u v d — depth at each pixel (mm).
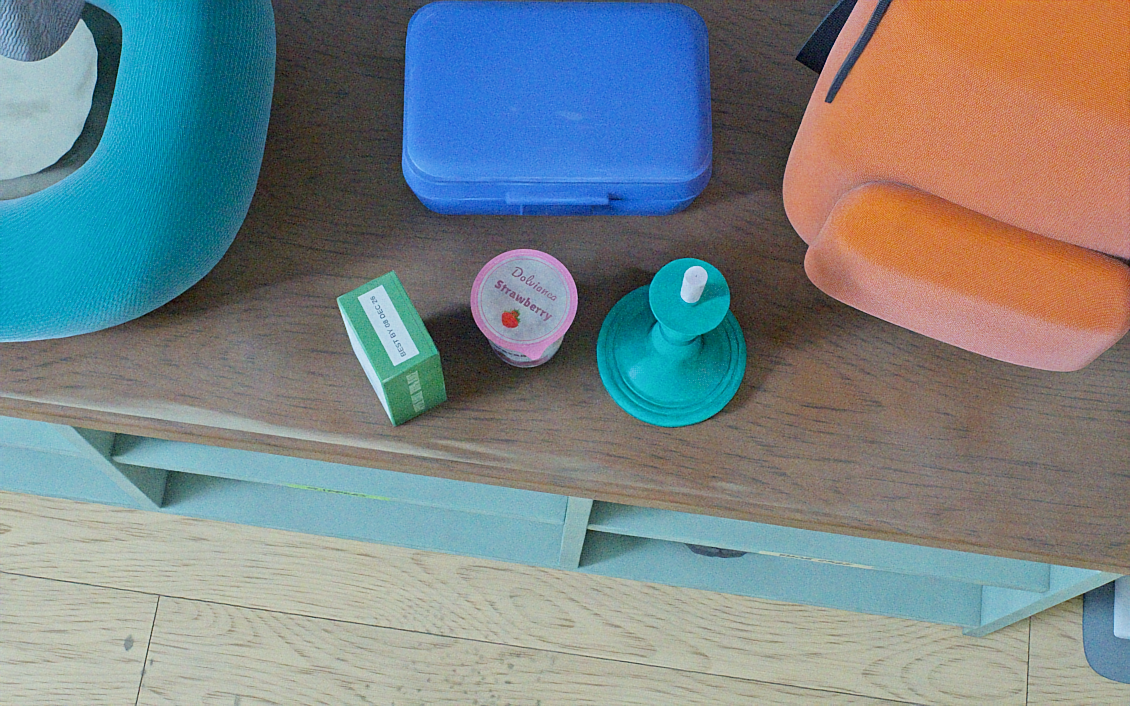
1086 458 1025
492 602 1447
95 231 946
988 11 777
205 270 1004
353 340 980
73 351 1036
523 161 1003
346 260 1059
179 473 1417
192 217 962
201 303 1048
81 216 947
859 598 1392
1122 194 834
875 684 1430
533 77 1021
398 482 1226
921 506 1013
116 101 982
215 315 1045
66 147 1013
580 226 1070
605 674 1429
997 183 862
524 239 1066
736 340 1036
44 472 1415
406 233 1066
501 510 1221
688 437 1025
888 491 1016
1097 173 825
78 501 1470
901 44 821
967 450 1025
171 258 966
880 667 1435
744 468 1019
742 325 1049
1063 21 763
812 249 988
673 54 1028
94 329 1000
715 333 1034
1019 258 888
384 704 1417
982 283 905
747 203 1077
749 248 1067
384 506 1411
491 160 1002
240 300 1049
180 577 1449
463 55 1025
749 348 1045
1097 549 1006
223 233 992
